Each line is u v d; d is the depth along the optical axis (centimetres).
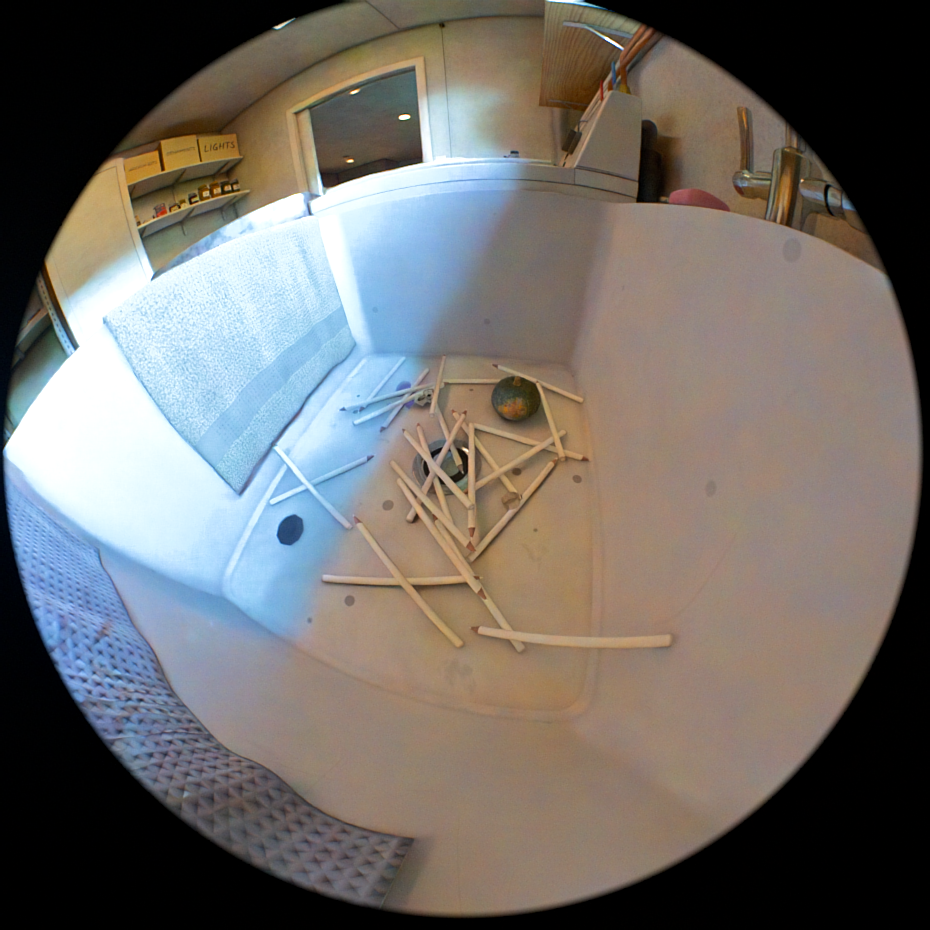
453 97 65.2
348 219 32.9
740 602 6.6
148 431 14.2
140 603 6.8
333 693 12.7
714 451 11.1
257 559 25.7
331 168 303.4
